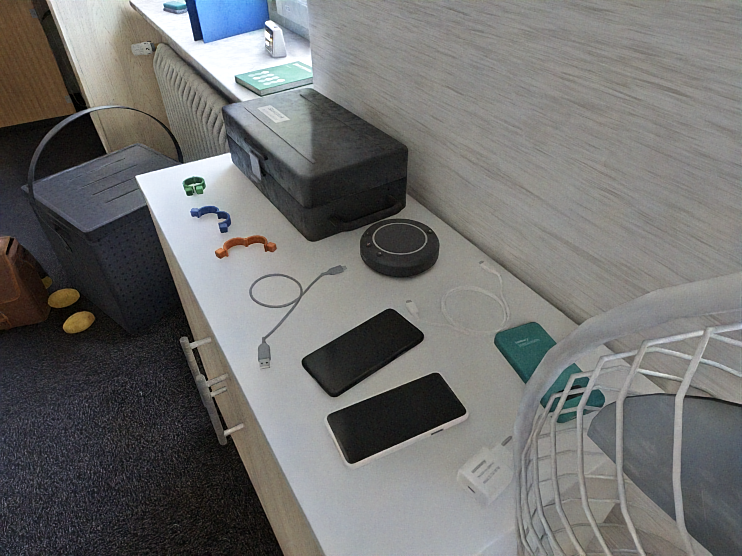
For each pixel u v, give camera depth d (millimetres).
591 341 160
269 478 736
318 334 654
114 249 1561
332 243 810
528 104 631
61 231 1673
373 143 825
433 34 741
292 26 1709
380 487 493
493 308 691
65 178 1729
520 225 720
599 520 736
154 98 2454
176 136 2287
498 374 602
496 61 653
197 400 1537
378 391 583
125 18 2211
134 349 1700
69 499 1299
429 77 783
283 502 672
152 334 1753
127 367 1639
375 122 975
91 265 1612
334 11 965
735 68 424
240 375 602
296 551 771
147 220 1612
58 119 3156
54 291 1931
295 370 607
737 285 108
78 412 1505
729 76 430
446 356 624
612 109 535
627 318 141
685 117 473
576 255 649
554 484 163
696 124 467
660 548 700
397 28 811
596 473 525
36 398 1545
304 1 1544
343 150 805
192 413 1501
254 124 886
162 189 946
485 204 772
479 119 718
